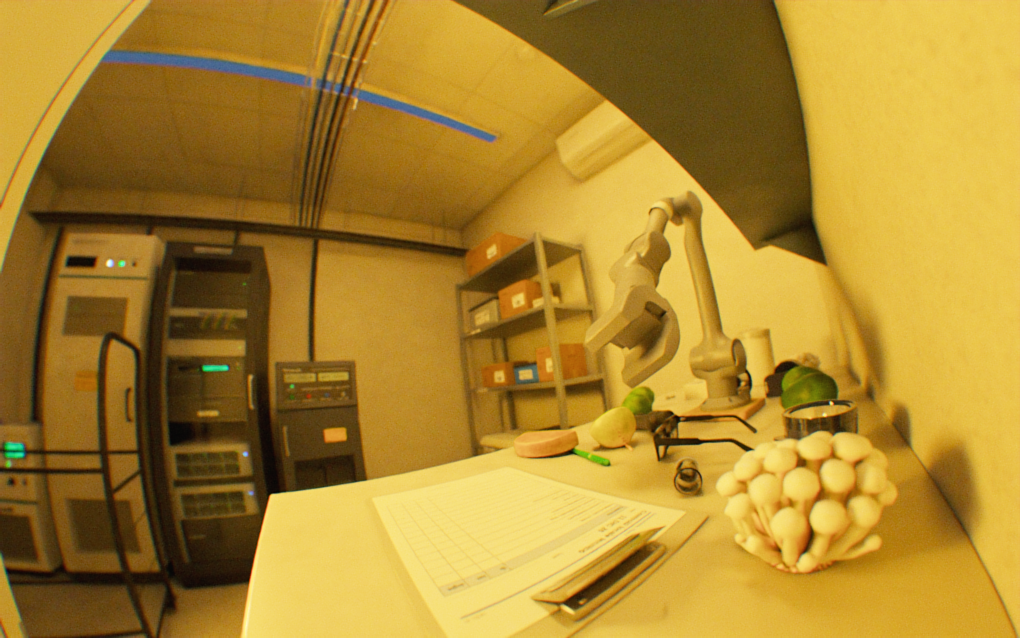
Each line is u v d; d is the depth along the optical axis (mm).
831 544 91
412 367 2692
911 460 134
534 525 249
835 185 267
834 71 123
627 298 321
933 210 78
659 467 349
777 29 167
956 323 76
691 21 181
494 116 1815
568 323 2104
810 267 973
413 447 2516
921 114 58
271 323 2023
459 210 2944
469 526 258
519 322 1979
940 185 65
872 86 87
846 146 175
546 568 178
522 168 2414
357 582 167
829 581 85
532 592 152
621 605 130
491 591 157
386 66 1301
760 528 140
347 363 1642
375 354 2510
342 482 1525
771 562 112
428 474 460
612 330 314
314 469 1386
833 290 588
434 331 2908
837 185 258
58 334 654
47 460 487
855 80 102
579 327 2025
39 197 690
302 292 2224
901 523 88
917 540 69
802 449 118
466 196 2722
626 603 131
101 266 865
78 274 763
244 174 1752
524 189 2504
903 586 53
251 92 1164
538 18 189
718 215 1303
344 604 140
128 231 1337
